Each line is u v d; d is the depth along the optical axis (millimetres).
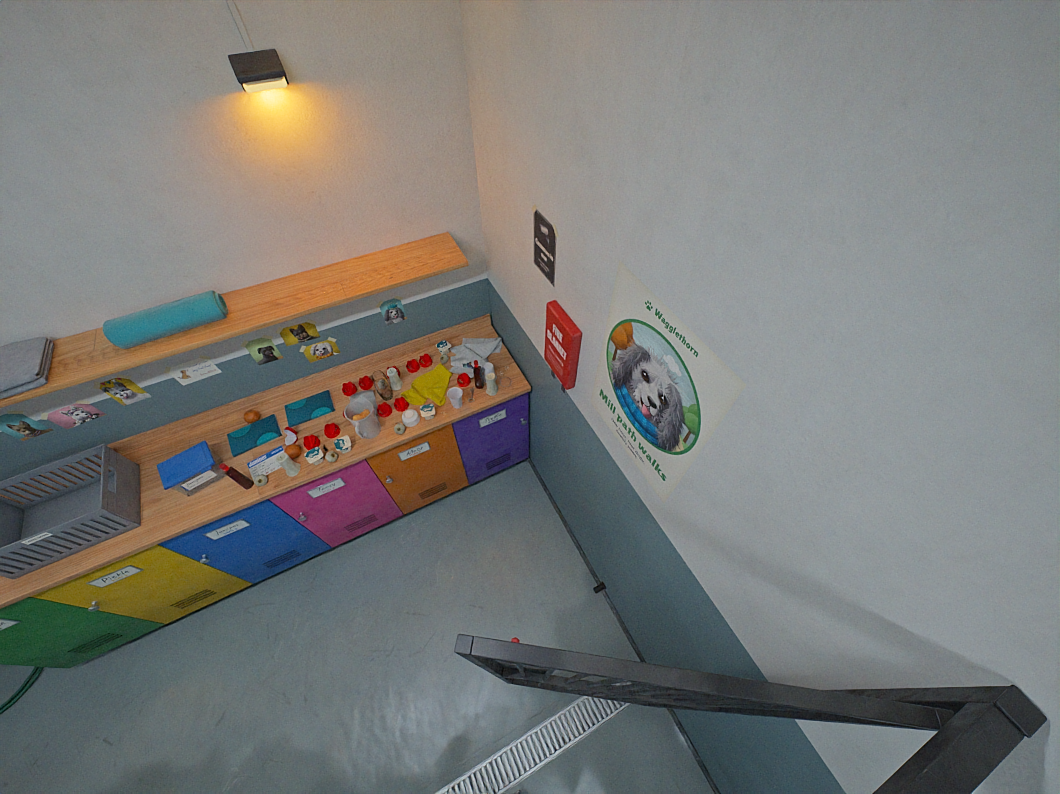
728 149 635
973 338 457
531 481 2720
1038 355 416
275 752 1926
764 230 632
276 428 1877
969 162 409
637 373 1117
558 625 2238
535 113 1093
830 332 599
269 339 1756
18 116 1015
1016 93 367
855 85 467
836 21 461
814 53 490
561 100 970
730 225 683
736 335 759
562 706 2035
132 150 1150
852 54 459
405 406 1948
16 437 1567
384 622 2239
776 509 834
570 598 2316
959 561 557
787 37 509
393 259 1658
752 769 1408
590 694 2002
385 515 2369
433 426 1908
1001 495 487
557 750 1941
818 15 473
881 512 632
